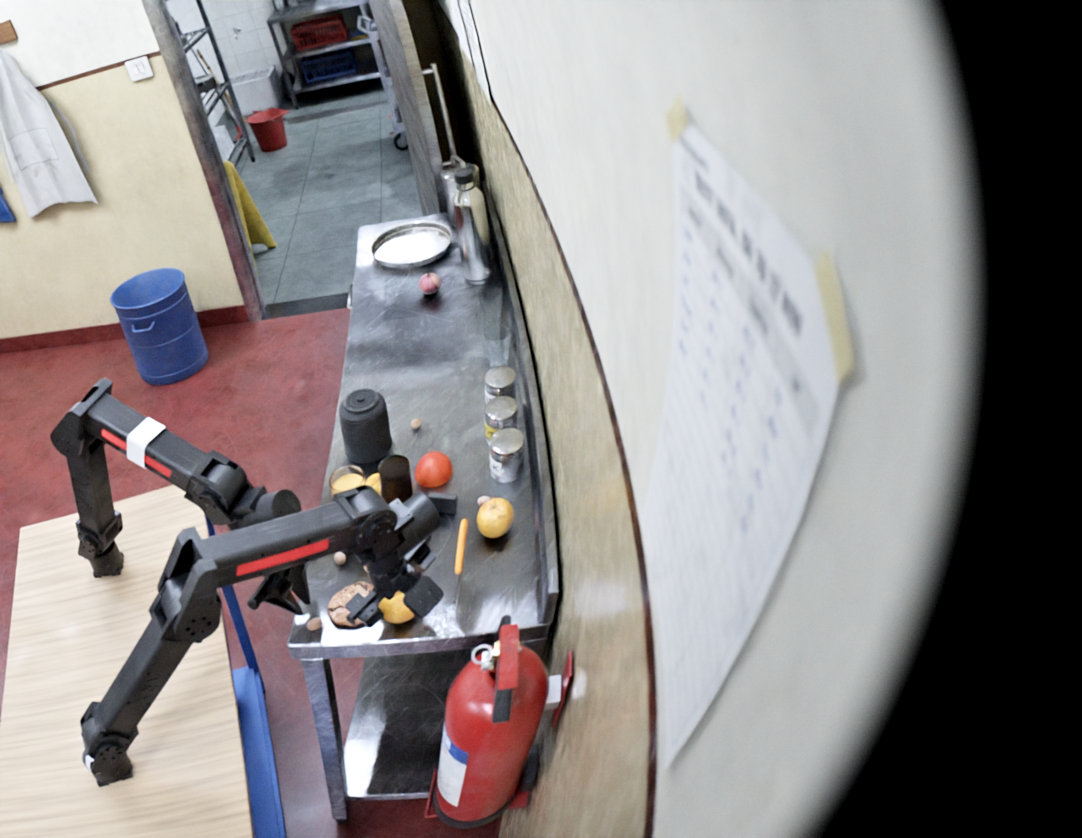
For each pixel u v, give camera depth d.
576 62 0.473
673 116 0.257
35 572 1.475
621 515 0.469
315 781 1.494
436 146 2.027
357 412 1.310
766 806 0.089
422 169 2.437
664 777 0.214
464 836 1.123
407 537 0.865
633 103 0.338
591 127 0.476
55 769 1.014
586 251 0.597
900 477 0.068
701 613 0.223
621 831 0.254
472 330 1.524
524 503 1.046
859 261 0.097
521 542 0.982
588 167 0.522
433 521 0.863
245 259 3.567
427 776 1.208
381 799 1.234
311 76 6.693
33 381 4.029
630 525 0.432
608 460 0.540
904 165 0.065
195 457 1.080
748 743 0.127
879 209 0.081
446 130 2.040
